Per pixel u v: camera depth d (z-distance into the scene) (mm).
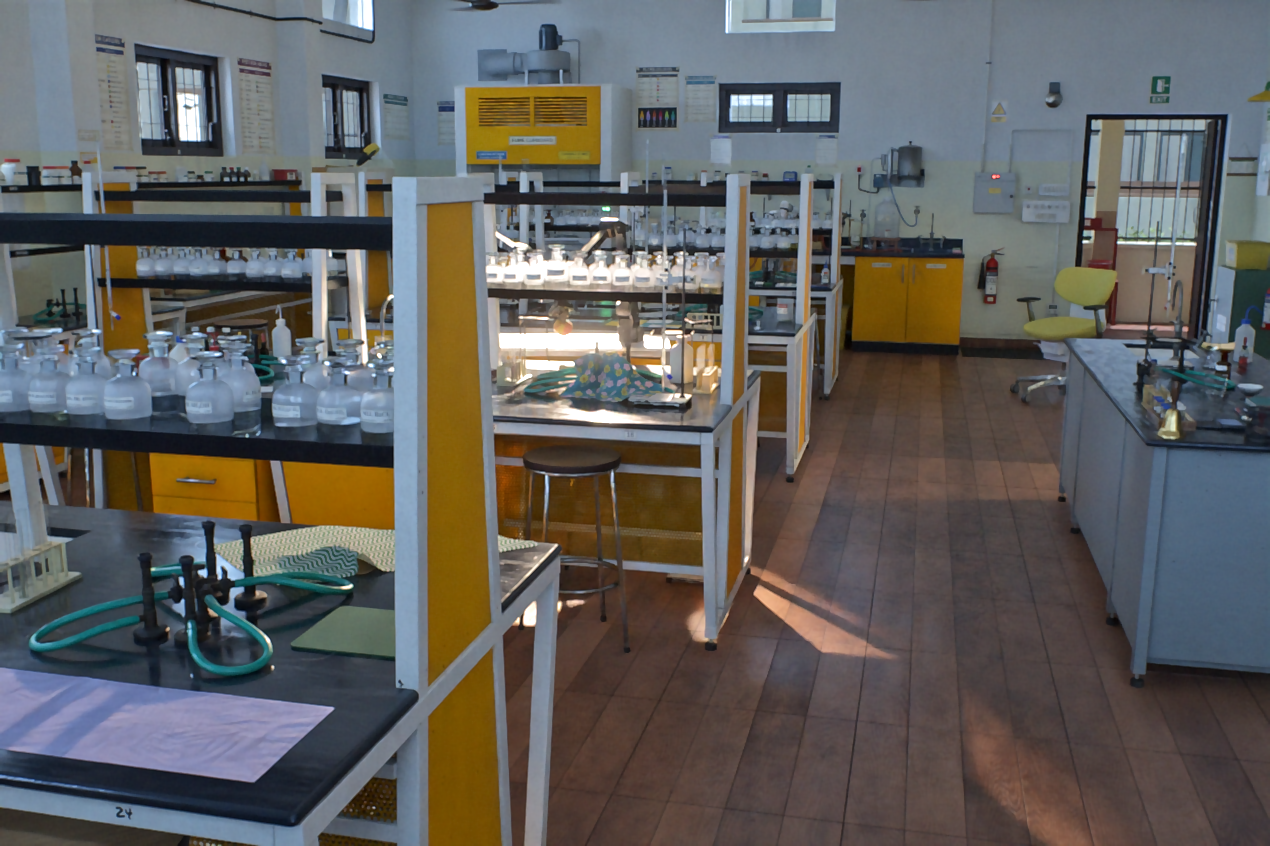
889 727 3592
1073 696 3808
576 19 11725
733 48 11439
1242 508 3702
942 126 11145
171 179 8405
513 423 4018
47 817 1800
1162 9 10532
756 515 5806
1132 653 3881
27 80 7004
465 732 2134
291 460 1918
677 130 11711
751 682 3907
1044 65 10842
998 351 11122
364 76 11185
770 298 9341
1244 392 4399
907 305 10858
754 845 2959
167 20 8260
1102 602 4644
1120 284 13386
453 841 2103
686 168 11764
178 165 8475
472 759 2176
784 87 11498
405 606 1882
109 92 7714
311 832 1568
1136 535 3957
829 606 4594
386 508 4266
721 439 4245
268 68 9556
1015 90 10939
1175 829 3033
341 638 2085
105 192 4697
